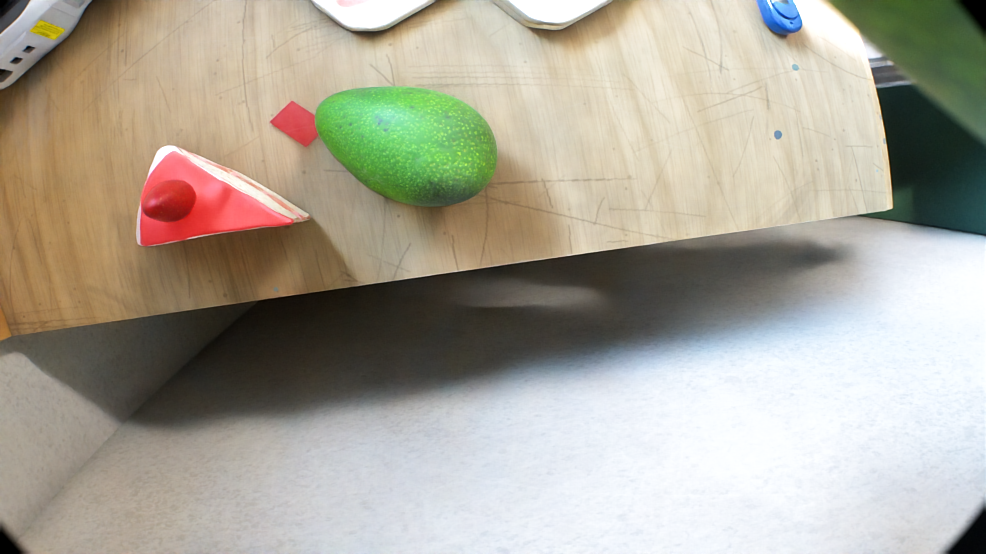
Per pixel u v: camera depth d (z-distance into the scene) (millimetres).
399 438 378
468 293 855
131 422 422
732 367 419
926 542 136
